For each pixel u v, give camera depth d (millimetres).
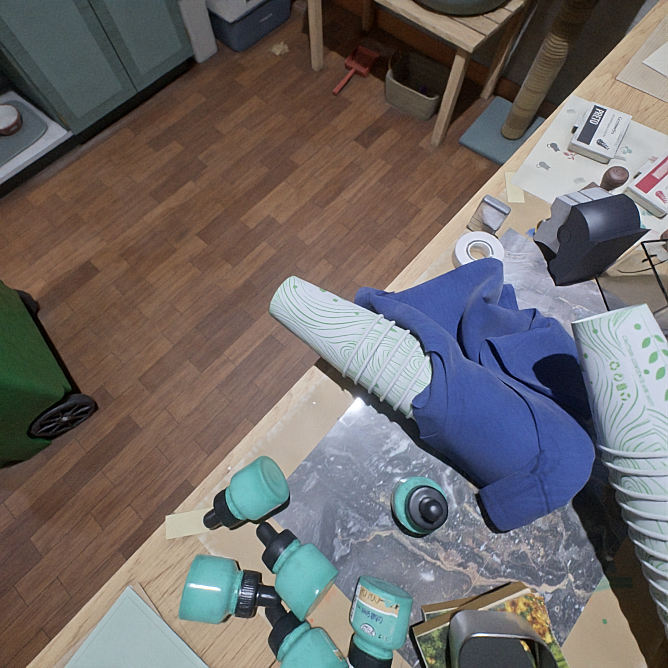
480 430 335
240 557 375
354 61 1658
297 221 1402
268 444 411
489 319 406
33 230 1410
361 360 367
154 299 1304
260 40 1743
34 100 1463
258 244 1372
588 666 341
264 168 1490
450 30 1149
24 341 1001
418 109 1521
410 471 398
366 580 337
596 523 378
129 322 1276
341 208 1418
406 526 348
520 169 530
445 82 1544
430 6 1165
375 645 310
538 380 402
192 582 324
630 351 288
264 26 1708
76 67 1321
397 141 1524
